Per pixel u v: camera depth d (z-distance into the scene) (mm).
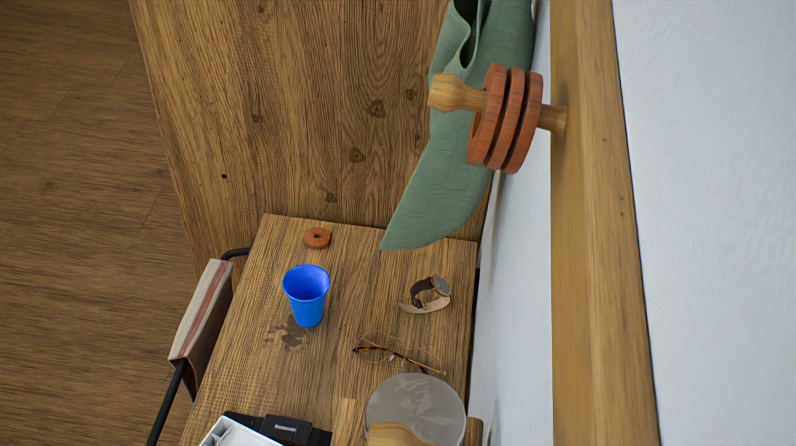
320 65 1078
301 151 1207
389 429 238
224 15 1038
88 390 1856
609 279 263
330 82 1098
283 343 1100
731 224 192
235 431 899
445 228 943
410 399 623
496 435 661
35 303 2027
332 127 1161
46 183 2341
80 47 2847
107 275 2105
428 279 1116
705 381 196
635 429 223
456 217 933
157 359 1927
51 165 2398
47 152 2438
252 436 895
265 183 1274
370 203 1274
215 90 1139
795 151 162
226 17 1040
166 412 1054
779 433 152
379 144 1173
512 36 760
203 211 1350
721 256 196
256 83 1118
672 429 215
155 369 1907
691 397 204
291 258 1213
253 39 1061
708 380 194
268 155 1224
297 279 1104
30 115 2560
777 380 156
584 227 286
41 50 2821
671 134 256
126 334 1974
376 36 1029
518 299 636
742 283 181
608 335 246
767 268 168
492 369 781
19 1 3043
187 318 1155
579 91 344
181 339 1129
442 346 1111
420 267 1214
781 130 171
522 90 359
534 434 457
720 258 197
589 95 336
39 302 2030
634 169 300
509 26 750
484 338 942
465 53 764
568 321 292
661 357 234
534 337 512
